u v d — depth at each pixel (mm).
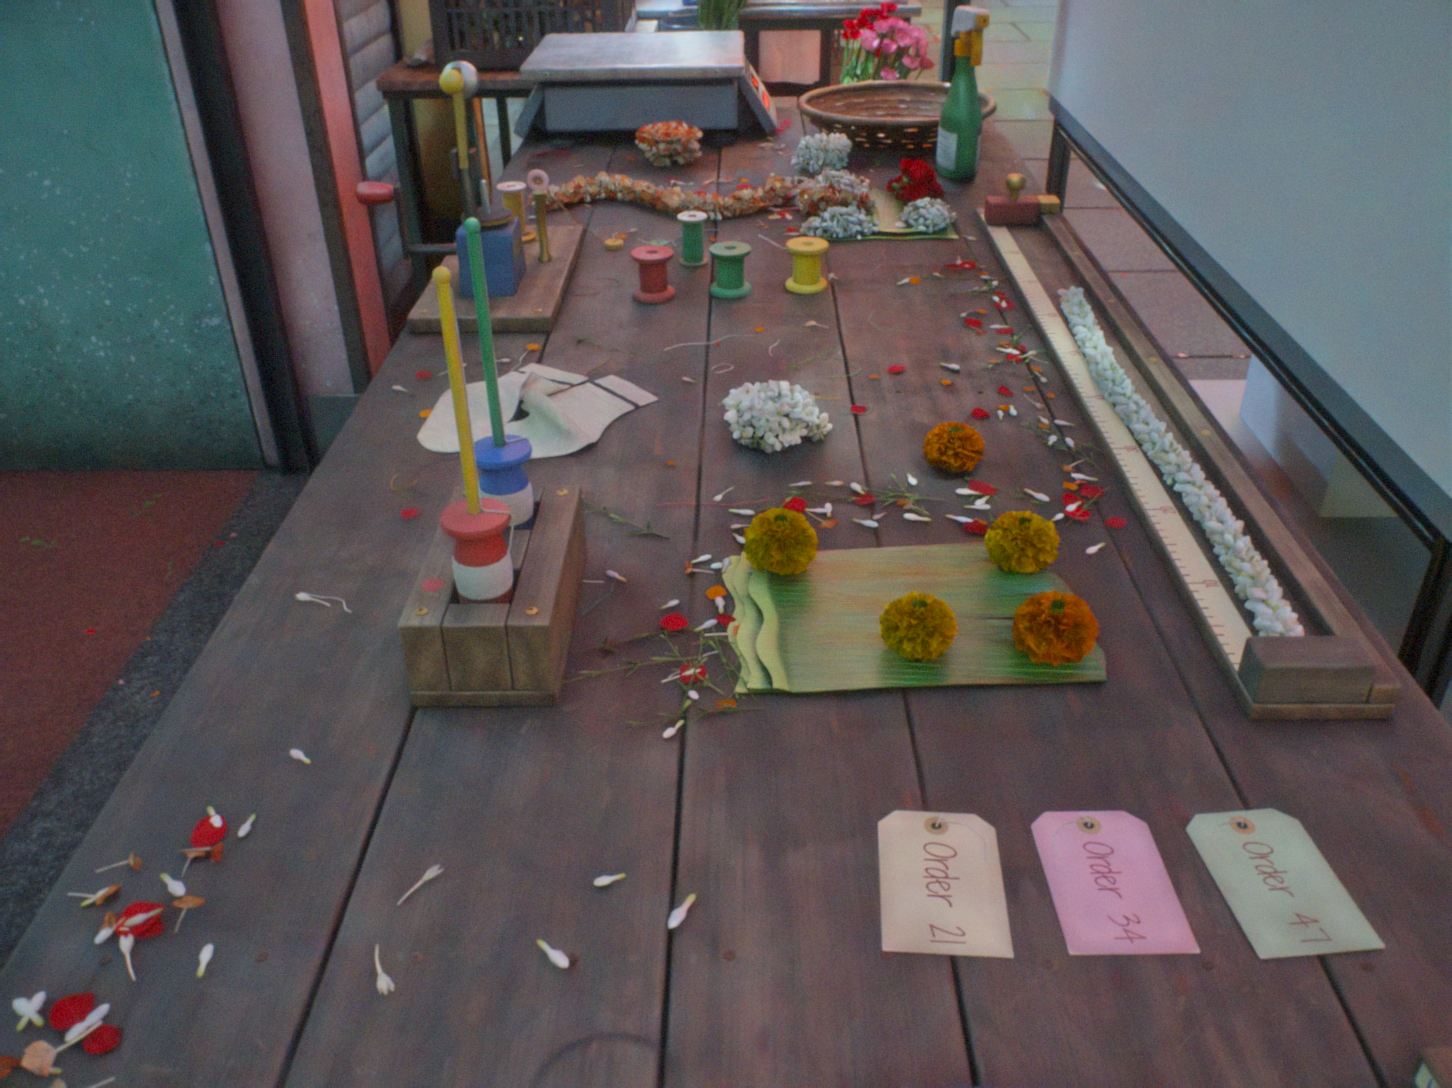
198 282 2346
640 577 871
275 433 2477
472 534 708
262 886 628
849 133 1848
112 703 1896
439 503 966
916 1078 530
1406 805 667
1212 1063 534
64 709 1890
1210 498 892
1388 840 645
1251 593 789
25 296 2365
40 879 1589
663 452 1034
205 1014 563
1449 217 873
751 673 766
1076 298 1235
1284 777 687
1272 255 1170
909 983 572
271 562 895
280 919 610
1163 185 1480
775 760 705
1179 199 1425
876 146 1852
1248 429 2149
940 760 702
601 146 1935
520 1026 555
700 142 1950
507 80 2306
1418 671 948
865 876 629
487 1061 540
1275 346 1178
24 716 1876
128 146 2212
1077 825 654
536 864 639
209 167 2230
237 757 713
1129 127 1612
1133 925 597
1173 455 944
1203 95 1348
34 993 574
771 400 1053
